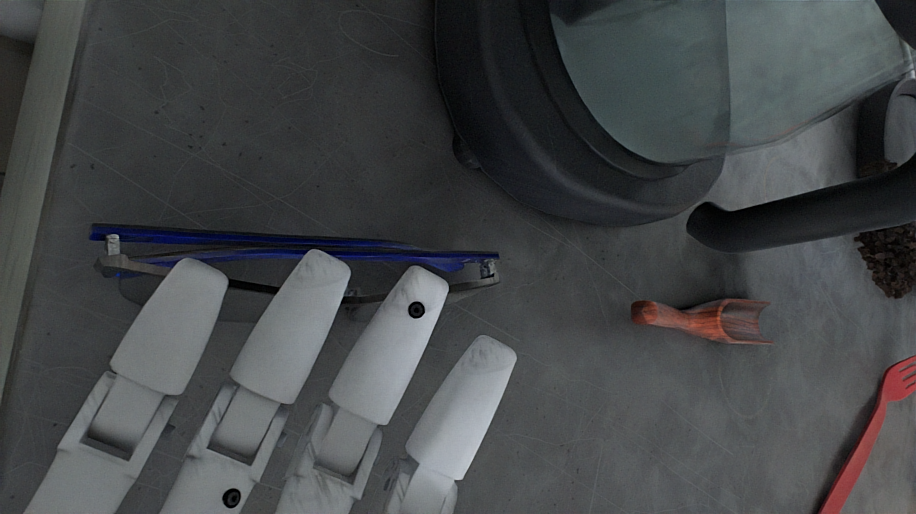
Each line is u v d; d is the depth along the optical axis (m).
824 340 0.466
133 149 0.216
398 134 0.278
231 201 0.233
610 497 0.324
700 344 0.382
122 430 0.124
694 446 0.367
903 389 0.512
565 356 0.318
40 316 0.196
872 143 0.521
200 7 0.235
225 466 0.128
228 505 0.127
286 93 0.250
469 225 0.294
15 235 0.343
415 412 0.266
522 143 0.268
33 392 0.192
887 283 0.398
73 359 0.199
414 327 0.141
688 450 0.364
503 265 0.302
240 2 0.244
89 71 0.212
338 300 0.136
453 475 0.144
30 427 0.191
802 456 0.431
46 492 0.116
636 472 0.337
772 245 0.243
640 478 0.338
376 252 0.238
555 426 0.309
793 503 0.418
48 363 0.195
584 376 0.324
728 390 0.392
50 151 0.248
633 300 0.352
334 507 0.135
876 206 0.211
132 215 0.214
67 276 0.201
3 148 0.970
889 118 0.541
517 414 0.297
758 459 0.402
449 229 0.287
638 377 0.347
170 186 0.222
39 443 0.192
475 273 0.292
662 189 0.313
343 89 0.265
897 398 0.512
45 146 0.278
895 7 0.200
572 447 0.314
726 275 0.406
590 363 0.327
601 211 0.303
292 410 0.237
